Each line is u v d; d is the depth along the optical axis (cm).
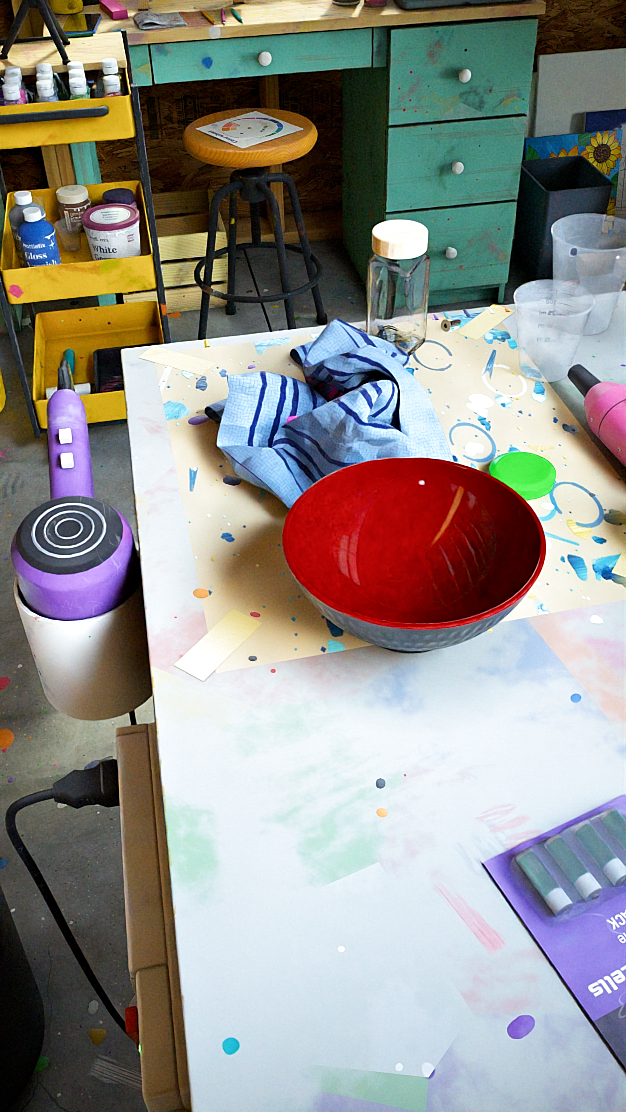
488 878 50.1
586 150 294.4
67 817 153.4
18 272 192.1
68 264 193.0
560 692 59.1
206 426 81.1
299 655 61.8
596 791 53.8
